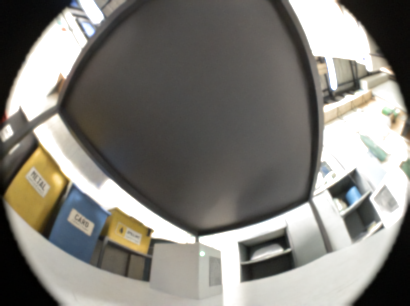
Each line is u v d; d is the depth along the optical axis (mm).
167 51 324
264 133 531
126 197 1281
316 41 628
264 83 396
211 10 218
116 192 1179
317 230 731
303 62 305
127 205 1244
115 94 403
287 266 934
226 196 805
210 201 839
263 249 1014
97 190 959
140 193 804
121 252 857
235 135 541
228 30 274
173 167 652
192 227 1133
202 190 764
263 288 284
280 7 157
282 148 578
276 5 160
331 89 2153
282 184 752
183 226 1075
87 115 439
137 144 563
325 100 2390
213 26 265
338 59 1623
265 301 136
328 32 368
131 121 489
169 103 453
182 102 453
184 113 481
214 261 422
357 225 611
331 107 1797
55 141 596
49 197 286
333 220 672
